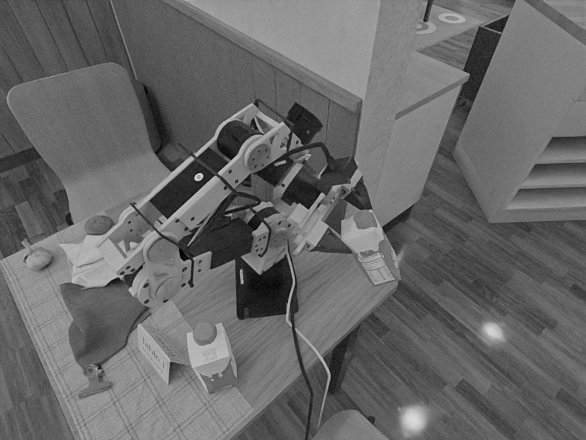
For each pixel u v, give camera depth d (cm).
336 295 77.8
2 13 173.1
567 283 167.4
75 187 139.6
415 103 126.2
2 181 209.3
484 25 226.0
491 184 188.1
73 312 71.5
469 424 128.3
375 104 92.5
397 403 132.6
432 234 186.1
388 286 79.4
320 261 83.7
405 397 134.0
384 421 128.7
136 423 61.1
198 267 57.4
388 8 74.8
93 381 64.3
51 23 187.4
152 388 64.8
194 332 56.1
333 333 72.1
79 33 197.8
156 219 53.2
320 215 59.9
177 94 183.5
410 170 158.7
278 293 76.7
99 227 87.0
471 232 187.3
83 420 61.3
